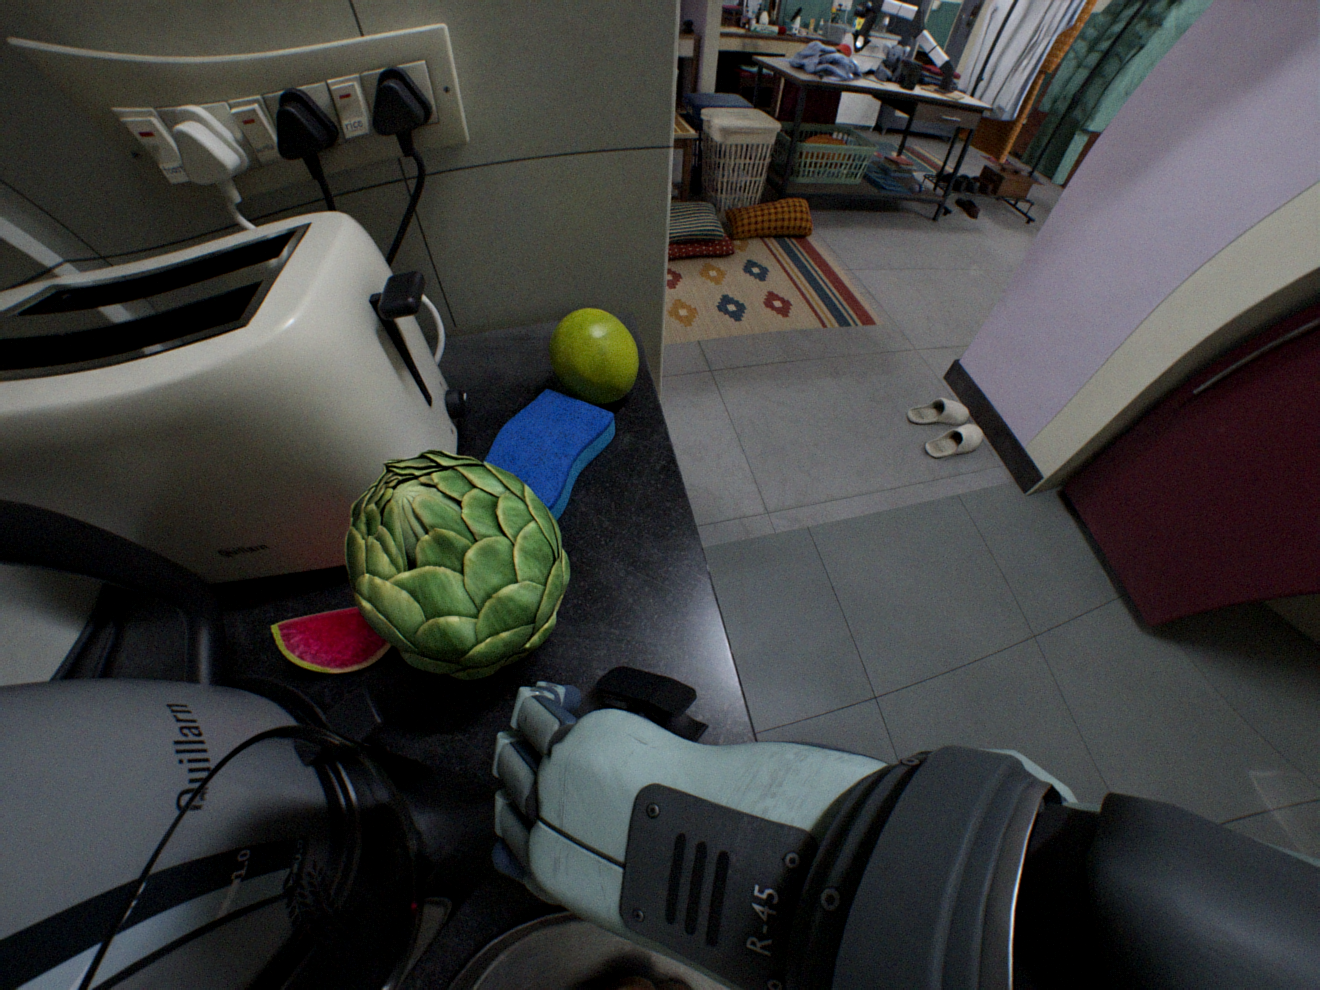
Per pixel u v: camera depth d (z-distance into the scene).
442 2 0.228
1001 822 0.051
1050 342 1.156
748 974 0.064
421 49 0.228
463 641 0.171
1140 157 0.795
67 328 0.173
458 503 0.177
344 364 0.198
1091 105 2.014
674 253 1.992
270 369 0.168
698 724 0.232
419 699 0.257
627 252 0.429
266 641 0.269
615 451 0.366
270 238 0.215
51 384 0.149
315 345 0.181
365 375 0.214
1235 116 0.678
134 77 0.202
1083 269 0.992
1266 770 0.866
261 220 0.309
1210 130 0.702
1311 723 0.926
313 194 0.308
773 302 1.867
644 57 0.287
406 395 0.259
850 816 0.067
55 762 0.105
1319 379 0.696
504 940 0.178
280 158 0.254
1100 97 1.982
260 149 0.241
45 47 0.193
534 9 0.244
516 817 0.124
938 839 0.051
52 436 0.149
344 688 0.257
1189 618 1.081
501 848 0.132
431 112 0.258
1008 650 1.060
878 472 1.383
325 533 0.254
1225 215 0.700
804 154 2.130
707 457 1.406
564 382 0.359
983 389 1.463
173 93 0.209
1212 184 0.708
